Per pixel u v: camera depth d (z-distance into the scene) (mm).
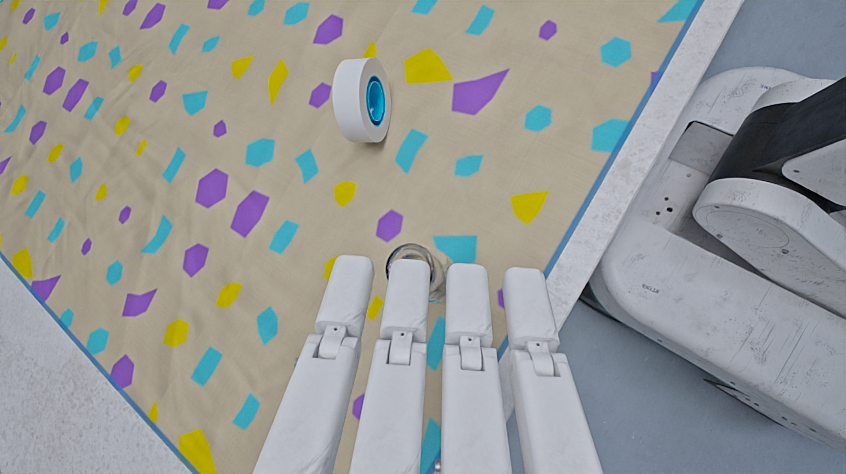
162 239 325
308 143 303
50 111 404
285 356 273
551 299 234
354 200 282
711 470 837
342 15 319
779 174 426
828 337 532
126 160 356
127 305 322
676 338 590
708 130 643
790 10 971
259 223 301
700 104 638
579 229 237
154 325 310
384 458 77
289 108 315
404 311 111
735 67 982
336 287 117
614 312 702
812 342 536
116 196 351
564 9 266
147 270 323
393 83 292
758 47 976
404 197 272
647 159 234
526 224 245
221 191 318
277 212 298
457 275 122
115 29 400
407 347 104
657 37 245
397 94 290
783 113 452
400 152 279
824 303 535
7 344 356
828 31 938
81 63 405
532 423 86
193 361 293
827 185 388
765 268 546
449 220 259
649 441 879
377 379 93
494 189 255
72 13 429
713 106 632
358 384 255
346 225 280
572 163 245
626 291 615
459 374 95
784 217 420
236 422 273
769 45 970
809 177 393
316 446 79
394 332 109
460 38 284
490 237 250
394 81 292
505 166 256
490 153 261
